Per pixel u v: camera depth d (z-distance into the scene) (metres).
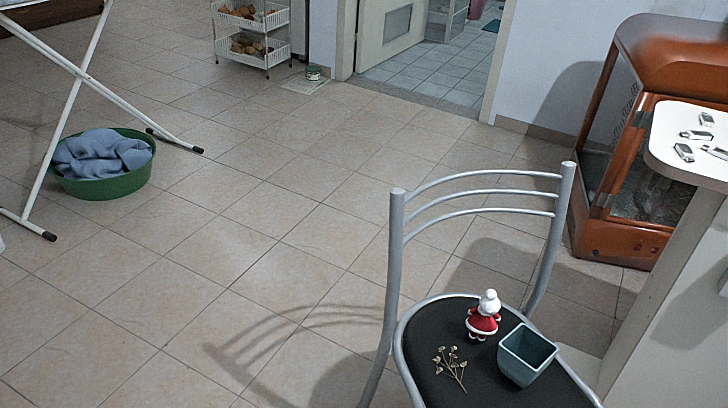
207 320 1.689
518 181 2.514
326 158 2.565
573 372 1.084
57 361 1.526
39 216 2.055
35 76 3.101
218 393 1.478
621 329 1.429
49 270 1.821
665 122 1.086
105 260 1.881
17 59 3.286
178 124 2.743
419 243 2.081
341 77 3.329
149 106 2.887
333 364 1.584
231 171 2.412
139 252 1.927
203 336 1.636
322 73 3.389
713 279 1.020
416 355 1.075
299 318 1.723
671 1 2.282
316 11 3.185
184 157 2.483
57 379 1.478
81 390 1.456
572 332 1.755
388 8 3.462
